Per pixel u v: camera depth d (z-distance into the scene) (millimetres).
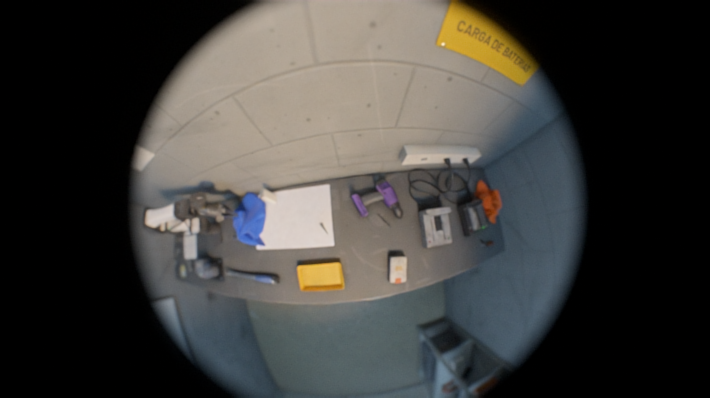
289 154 413
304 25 90
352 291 516
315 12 74
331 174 615
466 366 553
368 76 202
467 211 556
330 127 335
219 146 269
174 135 149
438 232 532
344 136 381
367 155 504
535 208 369
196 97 116
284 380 856
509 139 383
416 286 519
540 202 338
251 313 1156
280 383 825
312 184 638
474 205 532
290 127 302
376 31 113
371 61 170
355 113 300
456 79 189
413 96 253
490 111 260
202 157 272
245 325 1004
